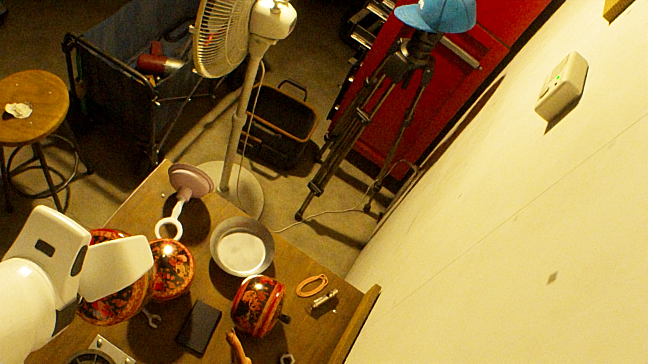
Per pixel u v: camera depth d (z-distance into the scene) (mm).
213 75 1155
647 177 336
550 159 569
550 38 1131
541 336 352
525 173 630
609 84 527
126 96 1460
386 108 1998
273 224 2063
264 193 2090
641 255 292
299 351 1011
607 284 311
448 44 1604
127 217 910
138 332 855
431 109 1915
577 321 319
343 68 2596
